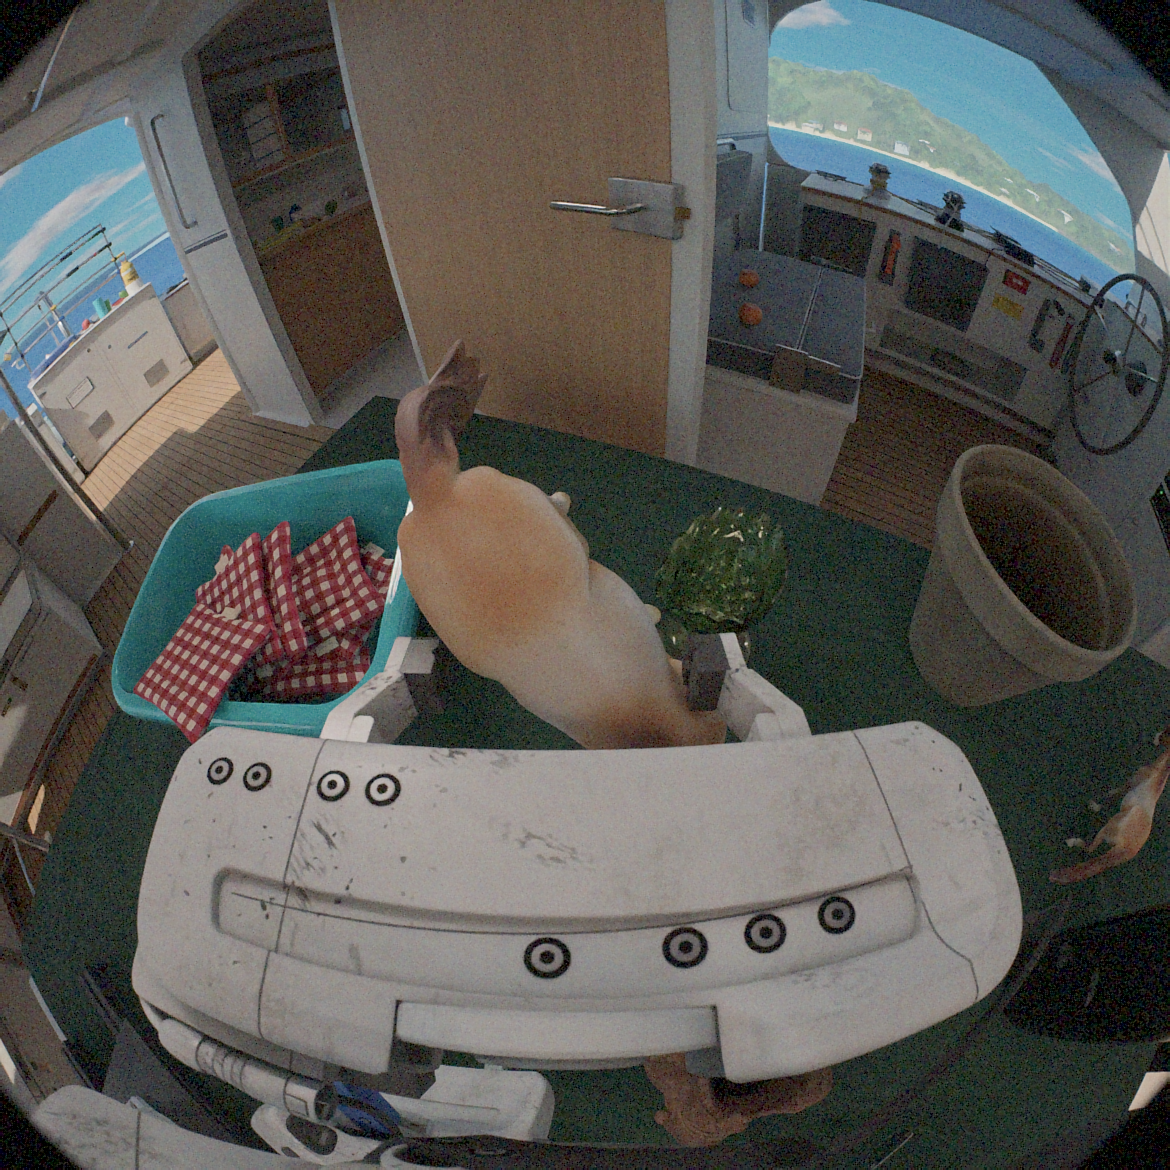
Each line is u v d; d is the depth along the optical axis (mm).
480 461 705
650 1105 255
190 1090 197
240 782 91
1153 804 210
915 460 1650
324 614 473
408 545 134
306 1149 104
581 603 130
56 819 984
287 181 1649
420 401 144
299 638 405
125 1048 188
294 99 1259
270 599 428
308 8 742
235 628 395
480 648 129
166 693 345
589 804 93
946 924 61
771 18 1073
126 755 463
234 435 2149
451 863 82
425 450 133
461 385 184
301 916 71
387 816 89
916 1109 188
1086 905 258
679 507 625
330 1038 51
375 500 535
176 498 1917
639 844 86
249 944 62
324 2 745
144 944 54
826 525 593
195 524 524
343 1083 142
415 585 135
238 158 1254
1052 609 379
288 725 345
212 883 70
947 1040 231
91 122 562
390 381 2196
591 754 103
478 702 496
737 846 84
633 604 146
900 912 69
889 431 1753
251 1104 218
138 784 440
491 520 127
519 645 128
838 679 476
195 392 2623
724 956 68
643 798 94
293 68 1175
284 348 1715
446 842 85
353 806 90
